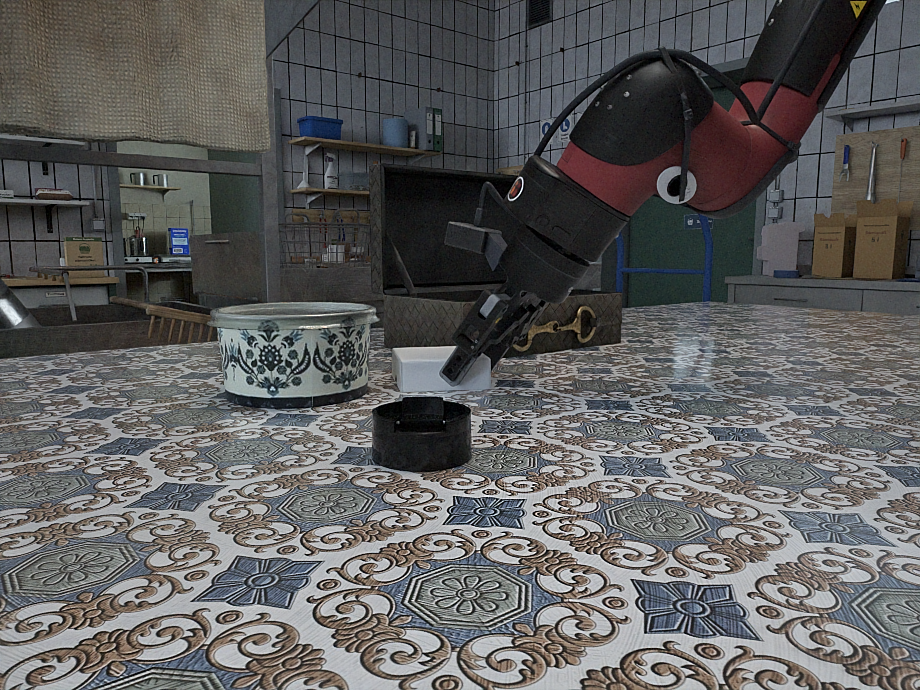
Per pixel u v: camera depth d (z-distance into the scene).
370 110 5.152
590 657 0.227
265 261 1.792
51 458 0.445
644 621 0.249
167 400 0.619
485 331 0.601
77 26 1.088
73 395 0.640
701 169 0.585
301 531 0.330
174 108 1.195
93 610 0.256
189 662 0.224
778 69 0.611
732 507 0.360
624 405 0.598
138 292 8.050
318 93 4.866
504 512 0.354
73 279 3.478
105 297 3.620
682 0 4.450
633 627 0.245
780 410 0.579
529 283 0.611
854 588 0.273
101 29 1.109
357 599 0.265
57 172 3.890
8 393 0.649
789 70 0.606
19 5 1.031
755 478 0.406
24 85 1.051
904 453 0.455
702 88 0.548
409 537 0.323
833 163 3.825
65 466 0.429
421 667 0.222
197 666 0.222
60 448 0.468
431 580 0.281
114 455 0.452
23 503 0.365
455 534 0.326
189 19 1.194
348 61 4.989
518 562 0.297
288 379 0.581
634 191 0.573
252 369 0.582
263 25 1.276
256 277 2.105
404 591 0.272
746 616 0.252
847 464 0.432
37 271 2.117
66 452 0.459
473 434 0.504
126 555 0.303
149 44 1.161
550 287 0.613
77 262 3.544
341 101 4.989
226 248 2.278
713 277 4.816
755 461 0.439
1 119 1.051
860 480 0.402
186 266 7.789
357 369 0.620
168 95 1.188
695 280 4.928
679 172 0.573
